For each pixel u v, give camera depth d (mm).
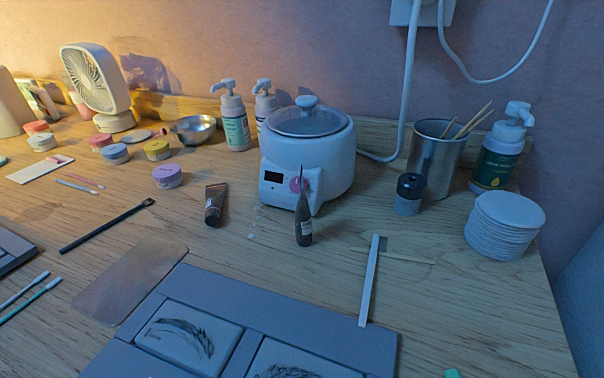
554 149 387
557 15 315
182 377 207
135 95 627
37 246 333
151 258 310
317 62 447
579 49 323
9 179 455
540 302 255
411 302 259
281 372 205
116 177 450
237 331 230
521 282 272
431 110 421
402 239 322
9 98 570
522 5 321
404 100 294
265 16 439
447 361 218
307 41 435
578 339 411
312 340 225
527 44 338
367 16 386
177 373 209
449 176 353
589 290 410
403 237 324
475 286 270
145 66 590
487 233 287
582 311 415
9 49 739
